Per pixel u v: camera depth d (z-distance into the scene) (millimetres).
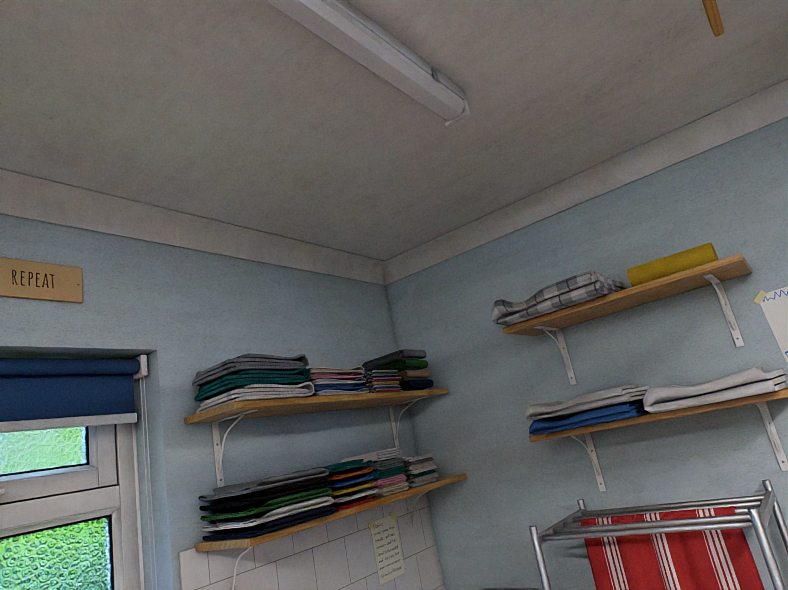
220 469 1601
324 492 1589
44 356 1426
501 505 2102
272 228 1934
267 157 1495
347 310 2296
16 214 1388
